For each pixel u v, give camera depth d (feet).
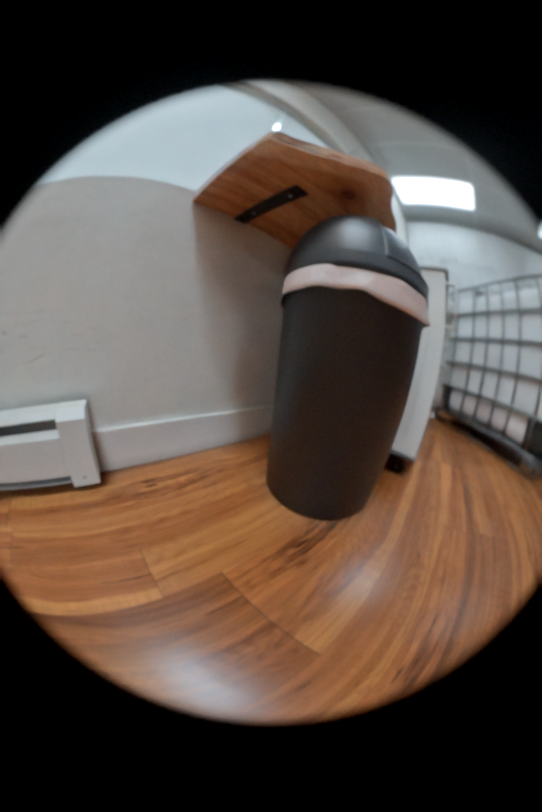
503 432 2.076
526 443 1.388
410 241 6.012
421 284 0.752
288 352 1.119
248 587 0.661
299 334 1.023
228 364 1.848
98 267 0.786
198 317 1.496
